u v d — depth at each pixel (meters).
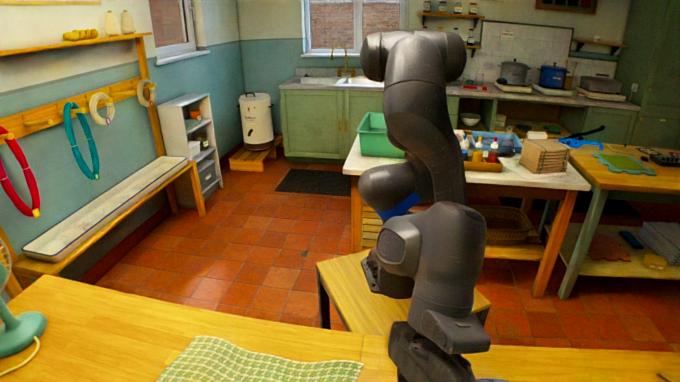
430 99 0.553
